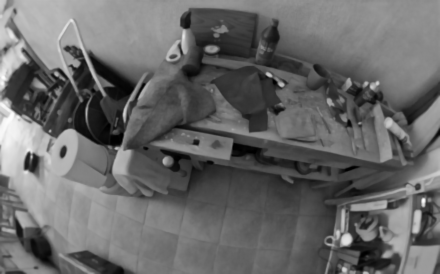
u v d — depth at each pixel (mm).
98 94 711
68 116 793
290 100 531
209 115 500
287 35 574
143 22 595
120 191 820
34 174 1124
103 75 952
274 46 529
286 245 1067
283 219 1155
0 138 1236
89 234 996
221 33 603
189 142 472
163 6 514
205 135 482
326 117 525
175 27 628
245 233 1114
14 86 569
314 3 383
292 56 675
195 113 484
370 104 578
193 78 569
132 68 949
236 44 637
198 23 574
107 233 1032
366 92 476
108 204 1137
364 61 516
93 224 1043
